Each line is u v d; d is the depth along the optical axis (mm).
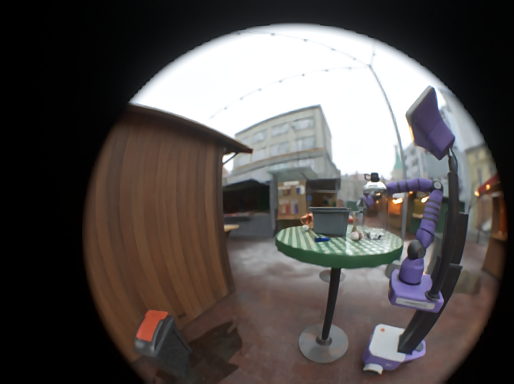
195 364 506
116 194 311
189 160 935
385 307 1217
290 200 3566
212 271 1375
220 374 504
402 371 389
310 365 686
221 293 1489
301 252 444
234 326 1071
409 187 506
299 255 454
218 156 1278
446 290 317
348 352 761
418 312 484
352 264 373
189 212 1061
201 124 798
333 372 594
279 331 1070
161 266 762
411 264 480
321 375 582
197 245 1180
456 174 199
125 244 431
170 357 342
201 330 905
